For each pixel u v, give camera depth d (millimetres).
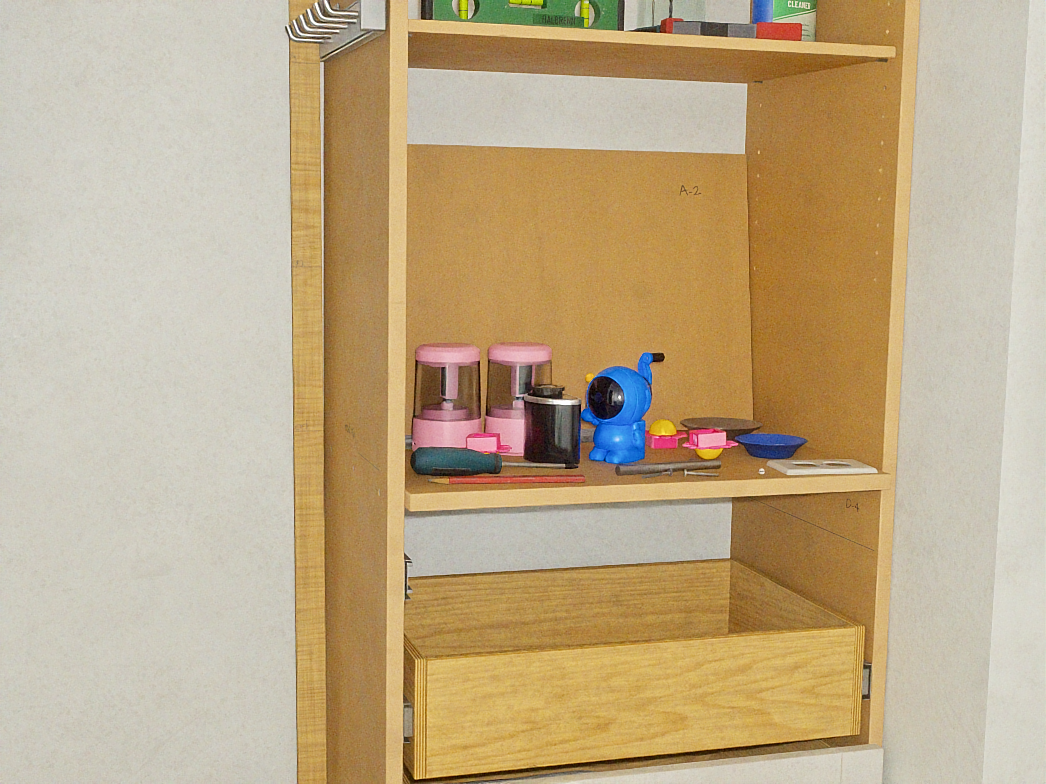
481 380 1925
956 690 1626
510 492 1566
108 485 1855
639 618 2035
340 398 1801
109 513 1860
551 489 1580
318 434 1869
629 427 1743
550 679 1631
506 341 1936
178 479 1880
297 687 1885
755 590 1995
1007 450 1538
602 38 1568
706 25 1641
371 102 1583
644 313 1995
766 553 2017
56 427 1827
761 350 2018
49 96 1775
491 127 1944
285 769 1973
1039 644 1583
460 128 1931
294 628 1951
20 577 1838
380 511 1585
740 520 2092
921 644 1691
